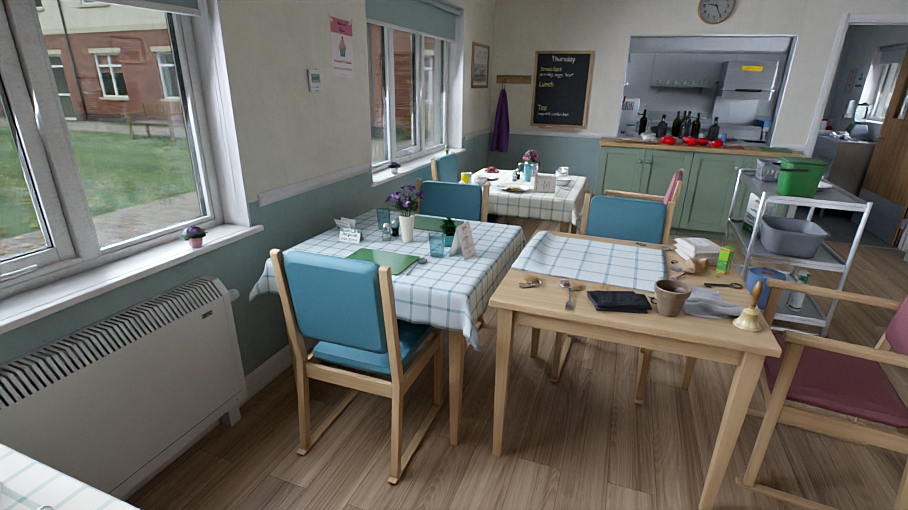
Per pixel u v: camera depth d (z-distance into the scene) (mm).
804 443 1984
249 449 1903
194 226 1796
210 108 1922
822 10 4036
